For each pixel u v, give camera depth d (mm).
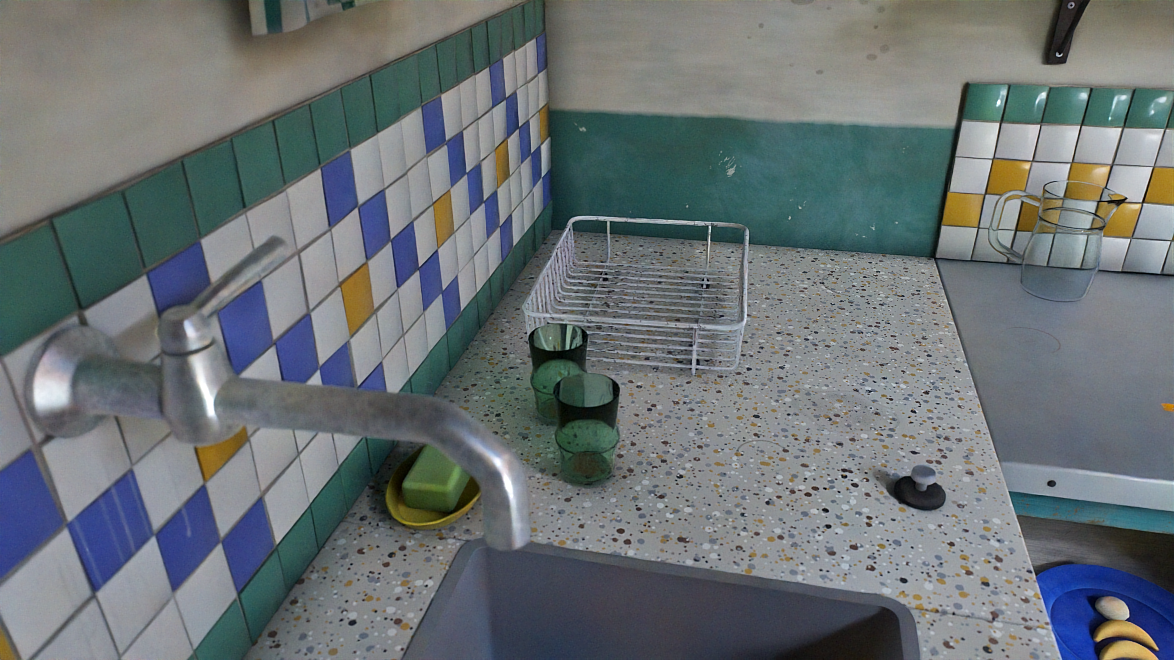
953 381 935
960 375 946
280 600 653
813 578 677
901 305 1100
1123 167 1118
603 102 1241
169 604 528
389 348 800
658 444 838
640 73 1209
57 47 415
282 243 466
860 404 897
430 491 733
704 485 781
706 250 1268
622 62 1208
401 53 780
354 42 694
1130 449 822
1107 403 893
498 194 1070
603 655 745
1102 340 1013
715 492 772
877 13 1106
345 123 686
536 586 724
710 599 686
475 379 950
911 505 749
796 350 1000
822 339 1023
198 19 511
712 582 677
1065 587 1192
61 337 420
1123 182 1127
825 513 745
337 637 629
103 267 448
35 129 407
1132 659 1086
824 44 1138
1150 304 1095
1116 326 1043
